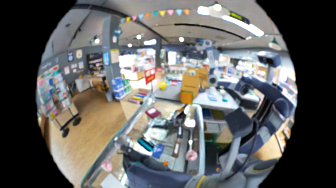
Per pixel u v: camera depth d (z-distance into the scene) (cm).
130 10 114.4
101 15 82.6
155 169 7.6
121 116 172.9
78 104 190.1
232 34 190.3
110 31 137.0
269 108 19.1
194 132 121.8
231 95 89.0
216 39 342.4
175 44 747.4
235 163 8.1
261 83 22.2
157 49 537.1
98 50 376.2
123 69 426.2
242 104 63.8
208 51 46.6
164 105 93.4
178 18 188.1
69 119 104.0
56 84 48.1
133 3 85.0
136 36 401.8
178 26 265.3
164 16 177.6
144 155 10.3
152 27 280.0
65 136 58.8
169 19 200.7
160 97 85.9
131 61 391.0
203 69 100.0
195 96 87.1
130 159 10.1
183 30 311.8
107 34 139.6
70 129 86.5
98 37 231.1
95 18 80.0
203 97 87.5
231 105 70.8
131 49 738.4
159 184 5.2
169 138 81.7
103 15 87.6
